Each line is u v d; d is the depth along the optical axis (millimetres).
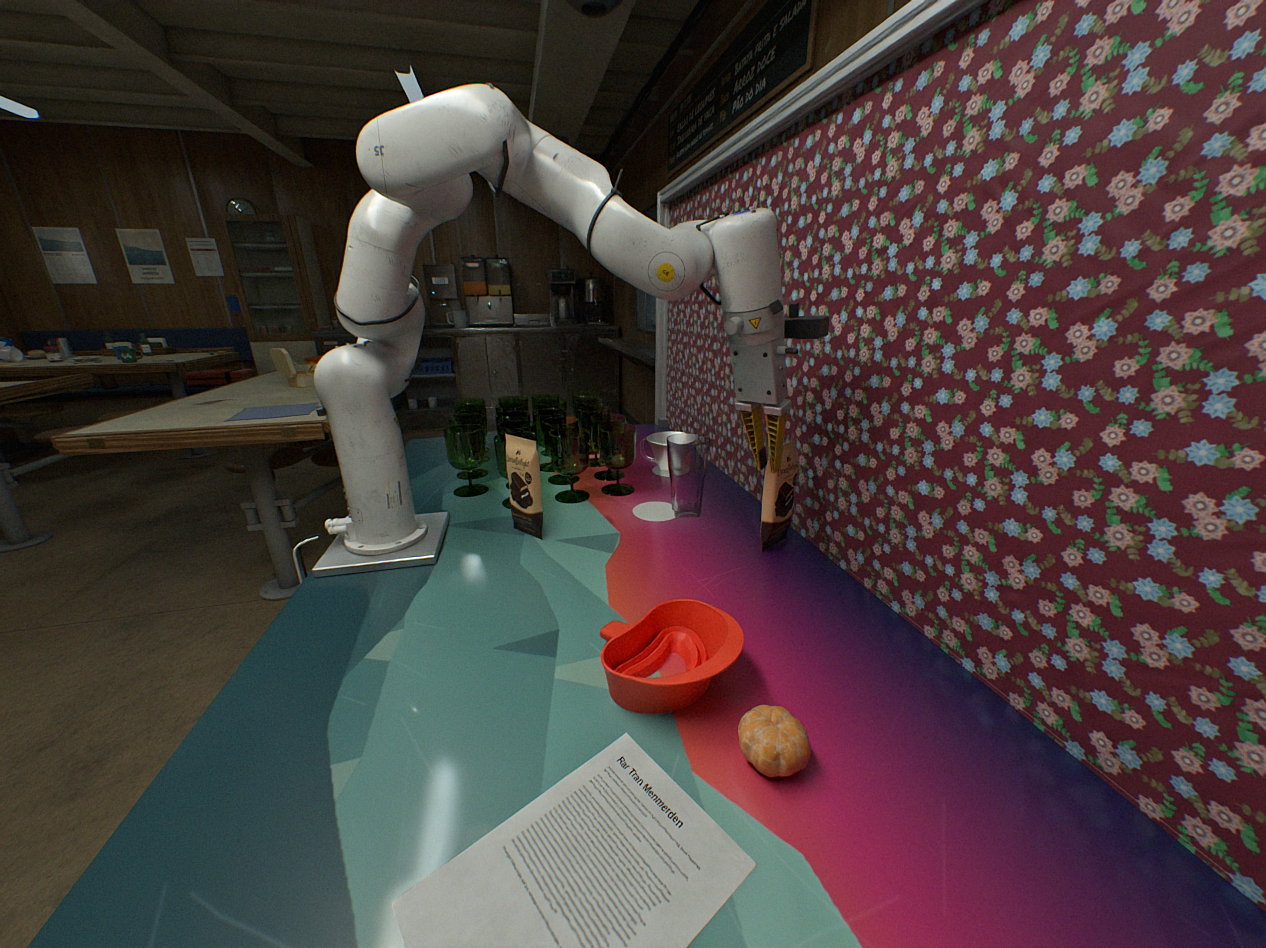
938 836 368
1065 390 414
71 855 1035
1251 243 303
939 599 562
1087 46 379
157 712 1397
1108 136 370
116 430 1492
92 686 1494
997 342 469
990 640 502
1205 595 337
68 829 1087
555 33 1870
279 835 372
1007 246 452
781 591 678
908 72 544
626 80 2972
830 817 382
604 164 4627
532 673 533
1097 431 393
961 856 355
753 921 319
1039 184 421
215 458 3694
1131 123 356
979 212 476
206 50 2498
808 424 791
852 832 371
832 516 748
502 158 539
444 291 4319
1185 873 343
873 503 657
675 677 445
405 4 2165
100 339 4118
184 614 1837
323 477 3271
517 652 565
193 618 1814
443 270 4265
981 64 462
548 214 612
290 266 4288
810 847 361
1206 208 322
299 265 4028
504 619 624
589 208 559
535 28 2301
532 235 4677
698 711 482
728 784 409
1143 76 347
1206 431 330
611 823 378
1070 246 401
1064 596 428
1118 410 378
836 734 455
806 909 325
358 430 704
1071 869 346
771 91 1791
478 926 317
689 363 1320
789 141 779
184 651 1641
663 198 1331
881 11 1289
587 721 471
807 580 704
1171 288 342
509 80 2836
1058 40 398
